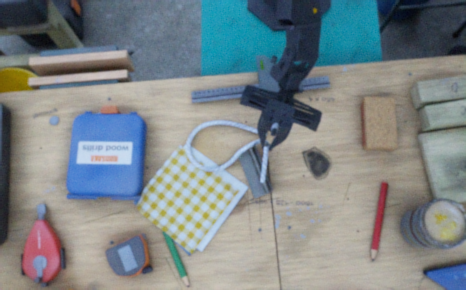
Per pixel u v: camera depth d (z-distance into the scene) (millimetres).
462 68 990
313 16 739
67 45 1765
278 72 787
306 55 756
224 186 930
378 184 930
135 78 1924
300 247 902
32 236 888
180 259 894
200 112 974
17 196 936
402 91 979
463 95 932
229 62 1072
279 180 935
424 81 941
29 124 974
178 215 918
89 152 913
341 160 944
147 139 962
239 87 976
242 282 887
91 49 1020
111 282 891
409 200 921
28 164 952
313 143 954
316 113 829
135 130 924
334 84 985
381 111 940
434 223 801
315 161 944
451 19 1968
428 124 926
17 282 894
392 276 885
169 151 954
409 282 882
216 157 950
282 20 754
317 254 898
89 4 2014
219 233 911
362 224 911
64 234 915
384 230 907
